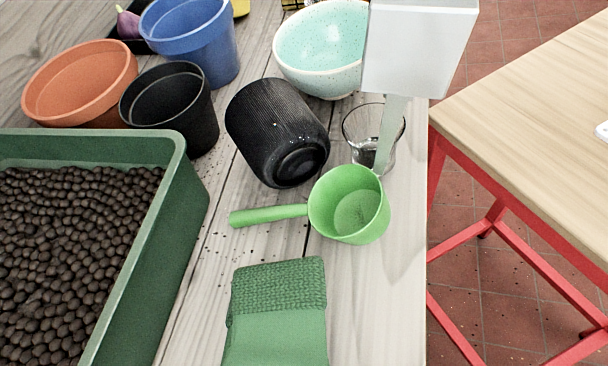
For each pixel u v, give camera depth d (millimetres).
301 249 327
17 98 470
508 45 1563
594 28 453
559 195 350
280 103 317
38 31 492
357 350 271
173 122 347
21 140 382
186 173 321
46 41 503
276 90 329
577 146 373
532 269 1059
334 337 280
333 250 319
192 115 356
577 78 419
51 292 304
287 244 334
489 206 1192
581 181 352
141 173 358
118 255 310
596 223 329
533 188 360
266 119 310
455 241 1023
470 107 432
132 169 360
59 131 359
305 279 261
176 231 313
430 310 944
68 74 479
